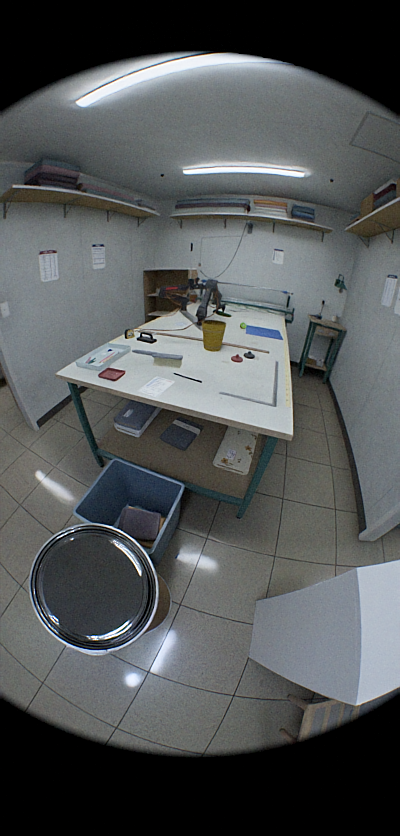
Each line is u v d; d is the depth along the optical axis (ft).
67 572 1.460
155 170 4.394
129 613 1.258
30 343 4.978
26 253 3.727
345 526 3.768
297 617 1.392
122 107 1.208
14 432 5.665
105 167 3.659
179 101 1.233
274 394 3.061
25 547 2.989
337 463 5.352
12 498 3.833
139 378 3.273
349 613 0.809
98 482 3.257
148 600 1.399
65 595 1.262
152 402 2.859
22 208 2.860
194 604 2.695
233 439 4.901
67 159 2.608
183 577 3.112
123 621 1.184
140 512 3.759
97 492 3.253
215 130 2.218
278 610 1.846
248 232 7.552
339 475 4.998
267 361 4.032
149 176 4.837
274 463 5.417
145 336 4.919
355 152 1.657
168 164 4.020
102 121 1.505
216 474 4.353
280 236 7.200
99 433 6.029
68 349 6.515
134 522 3.556
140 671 1.564
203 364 3.752
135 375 3.348
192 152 3.305
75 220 4.620
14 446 5.189
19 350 4.674
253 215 6.362
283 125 1.642
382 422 4.075
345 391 6.880
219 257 8.686
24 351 4.850
